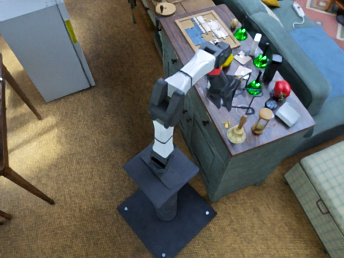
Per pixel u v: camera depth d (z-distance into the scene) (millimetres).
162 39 1761
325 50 1952
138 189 1882
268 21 1499
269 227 1738
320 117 1434
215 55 809
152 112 786
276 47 1419
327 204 1432
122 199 1847
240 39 1437
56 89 2196
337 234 1419
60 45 1878
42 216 1788
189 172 1091
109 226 1755
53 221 1772
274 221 1757
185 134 1914
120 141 2080
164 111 762
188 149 2037
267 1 2110
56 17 1692
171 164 1110
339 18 2774
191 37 1442
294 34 2037
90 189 1886
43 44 1808
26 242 1698
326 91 1268
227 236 1715
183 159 1120
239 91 1263
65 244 1696
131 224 1749
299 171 1615
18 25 1615
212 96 1003
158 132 855
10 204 1829
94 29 2756
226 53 892
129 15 2863
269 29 1466
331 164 1517
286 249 1663
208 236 1717
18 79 2424
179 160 1118
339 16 2783
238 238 1707
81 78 2218
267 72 1228
